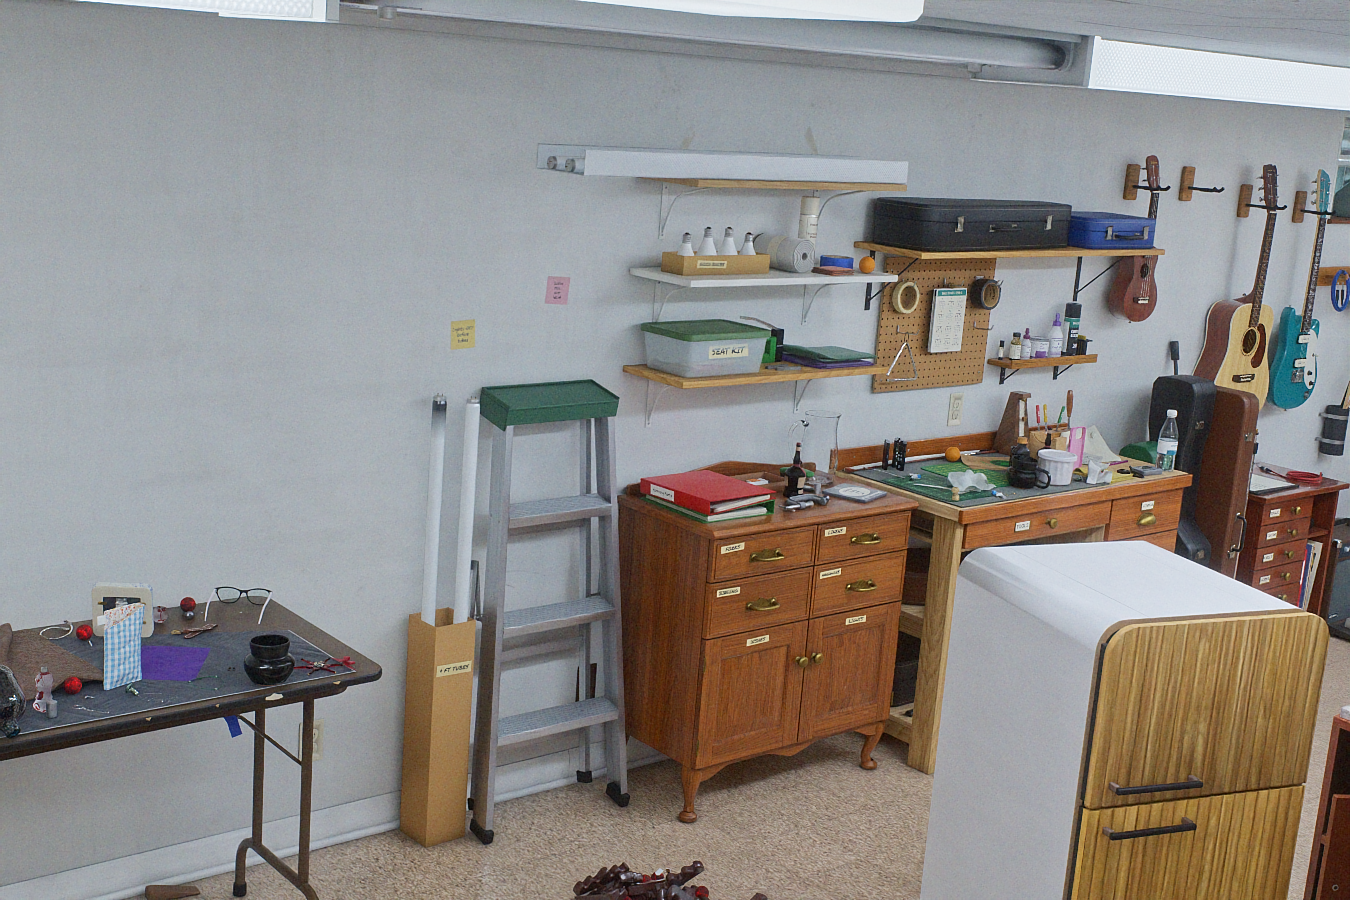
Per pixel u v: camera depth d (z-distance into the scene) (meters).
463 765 4.588
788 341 5.261
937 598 5.214
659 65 4.715
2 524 3.807
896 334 5.537
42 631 3.819
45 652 3.699
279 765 4.405
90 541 3.948
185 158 3.900
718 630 4.713
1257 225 6.803
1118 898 3.395
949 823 3.779
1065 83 2.506
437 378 4.465
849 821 4.925
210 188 3.954
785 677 4.937
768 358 5.079
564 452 4.789
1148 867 3.407
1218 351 6.672
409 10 1.932
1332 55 2.511
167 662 3.703
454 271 4.429
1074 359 6.034
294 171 4.080
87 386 3.866
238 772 4.331
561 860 4.548
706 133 4.875
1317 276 6.942
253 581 4.243
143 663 3.687
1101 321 6.272
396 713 4.608
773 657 4.885
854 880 4.561
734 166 4.651
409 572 4.538
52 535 3.887
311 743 3.879
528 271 4.579
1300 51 2.457
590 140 4.619
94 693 3.501
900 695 5.521
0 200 3.656
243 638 3.889
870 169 4.991
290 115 4.043
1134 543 3.881
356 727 4.534
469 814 4.783
